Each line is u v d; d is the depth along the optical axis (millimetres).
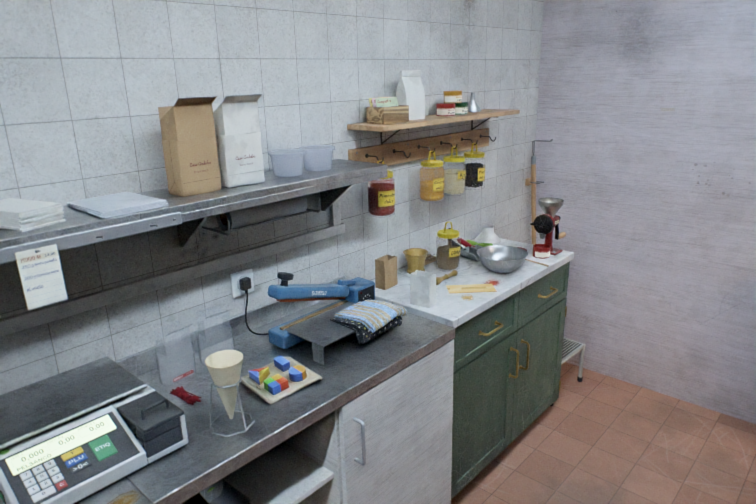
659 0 2696
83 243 1253
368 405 1664
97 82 1453
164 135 1499
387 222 2426
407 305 2141
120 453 1246
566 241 3311
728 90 2595
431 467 2007
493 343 2293
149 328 1689
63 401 1329
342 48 2053
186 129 1480
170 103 1609
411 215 2542
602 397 3121
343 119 2122
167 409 1326
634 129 2910
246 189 1596
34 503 1112
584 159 3123
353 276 2327
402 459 1856
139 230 1343
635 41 2808
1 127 1316
